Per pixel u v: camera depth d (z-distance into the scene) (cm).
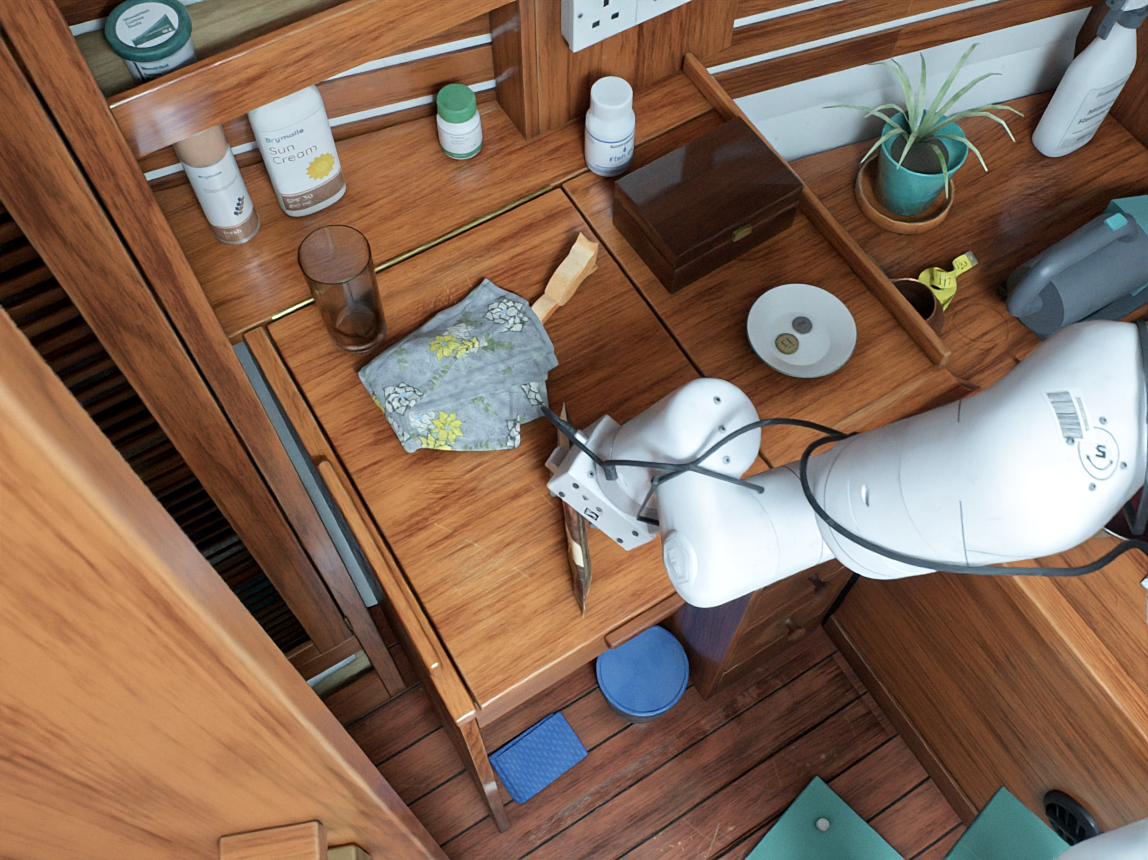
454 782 162.9
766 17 127.6
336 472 99.2
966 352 134.0
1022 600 119.3
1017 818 92.3
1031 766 136.7
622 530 88.3
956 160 136.5
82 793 42.7
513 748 164.2
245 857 54.6
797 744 166.6
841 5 129.3
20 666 29.3
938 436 54.4
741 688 170.2
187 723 36.7
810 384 107.2
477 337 104.7
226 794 47.1
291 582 117.3
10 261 64.5
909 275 139.0
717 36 124.4
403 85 116.8
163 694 33.5
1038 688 126.3
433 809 161.2
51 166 60.2
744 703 169.2
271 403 144.9
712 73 132.4
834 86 142.7
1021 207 144.3
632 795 162.7
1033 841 91.5
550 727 165.7
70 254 65.7
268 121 102.5
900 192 137.8
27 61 54.6
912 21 137.0
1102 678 113.8
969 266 139.6
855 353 108.9
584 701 168.7
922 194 137.2
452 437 102.0
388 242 113.7
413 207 115.9
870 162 144.7
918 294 131.1
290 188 110.6
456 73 117.9
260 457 94.6
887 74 144.3
